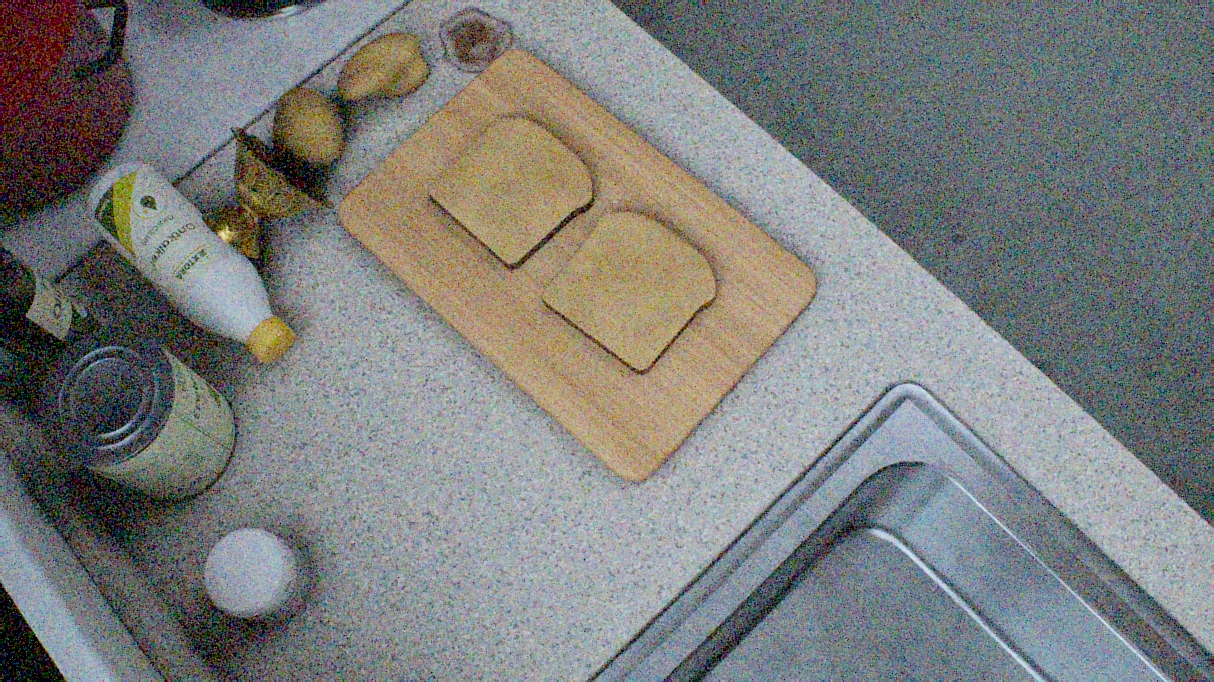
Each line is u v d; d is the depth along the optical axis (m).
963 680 0.865
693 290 0.784
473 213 0.813
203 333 0.820
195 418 0.715
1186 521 0.736
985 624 0.879
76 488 0.763
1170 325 1.741
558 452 0.775
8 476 0.699
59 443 0.671
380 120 0.881
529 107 0.860
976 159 1.865
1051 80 1.918
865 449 0.763
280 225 0.850
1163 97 1.897
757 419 0.777
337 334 0.814
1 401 0.754
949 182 1.851
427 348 0.807
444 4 0.920
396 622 0.736
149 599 0.718
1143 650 0.704
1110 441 0.759
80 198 0.866
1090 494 0.746
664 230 0.802
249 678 0.725
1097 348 1.732
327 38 0.911
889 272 0.814
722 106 0.871
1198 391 1.698
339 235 0.844
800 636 0.884
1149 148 1.861
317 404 0.795
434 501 0.765
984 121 1.892
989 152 1.869
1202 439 1.669
